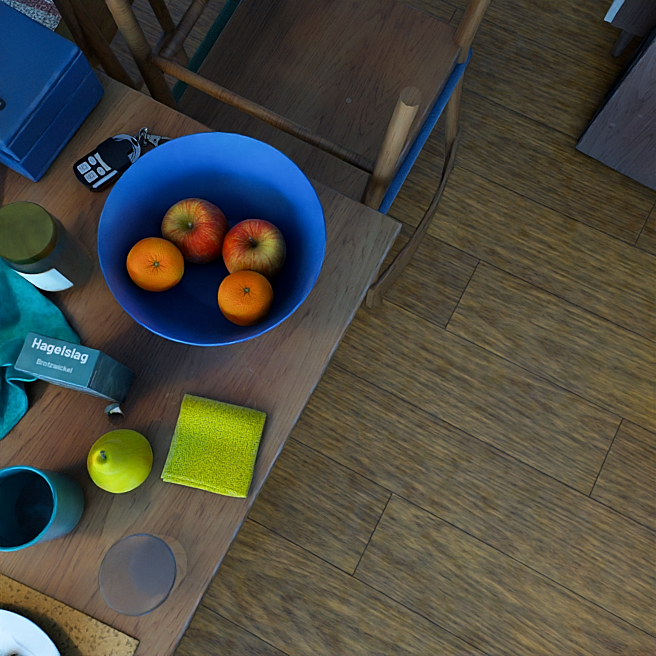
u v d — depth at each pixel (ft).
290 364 2.811
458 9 6.020
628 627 4.903
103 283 2.885
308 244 2.690
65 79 2.789
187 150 2.702
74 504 2.555
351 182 3.771
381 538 5.019
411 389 5.268
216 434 2.708
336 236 2.939
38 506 2.662
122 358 2.813
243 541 5.010
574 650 4.866
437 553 4.999
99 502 2.685
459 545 5.012
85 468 2.713
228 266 2.698
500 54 5.925
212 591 4.934
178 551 2.645
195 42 5.937
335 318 2.856
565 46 5.941
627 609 4.929
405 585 4.949
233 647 4.854
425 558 4.991
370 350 5.336
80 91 2.909
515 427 5.207
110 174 2.942
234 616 4.898
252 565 4.974
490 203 5.620
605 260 5.512
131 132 3.042
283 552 4.994
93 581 2.621
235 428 2.705
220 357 2.816
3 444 2.734
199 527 2.664
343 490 5.094
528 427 5.208
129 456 2.477
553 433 5.199
